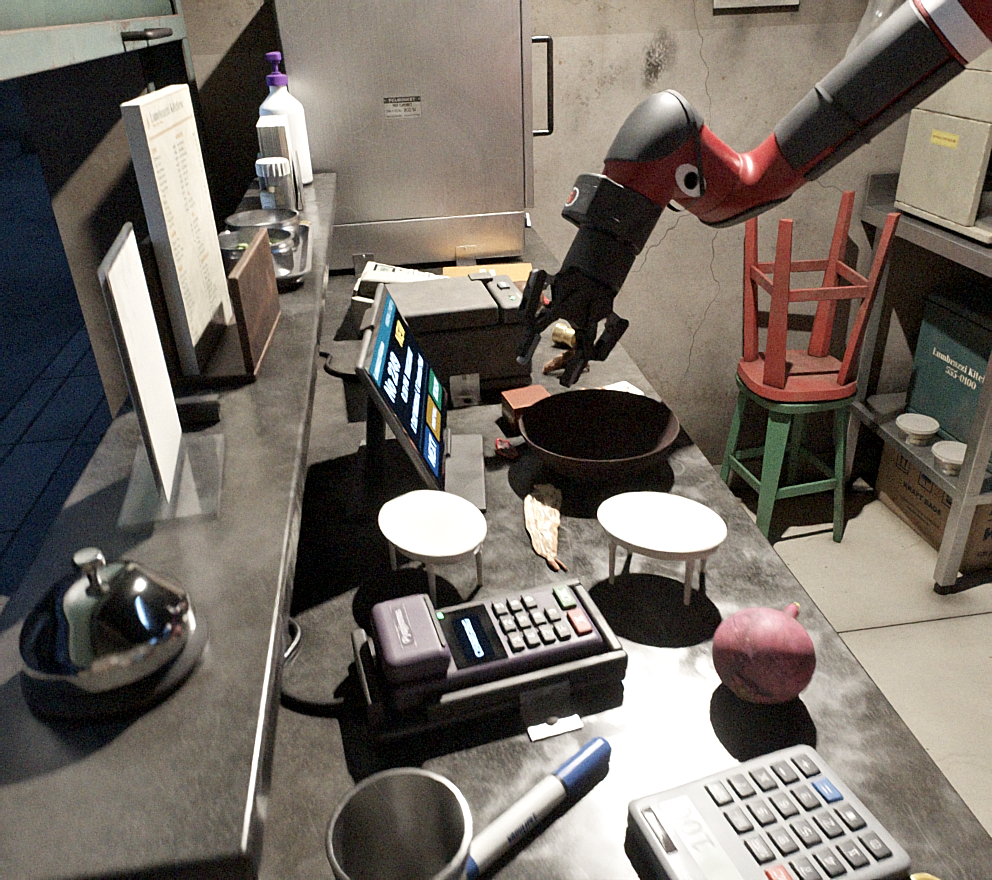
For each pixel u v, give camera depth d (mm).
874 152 2179
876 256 1953
